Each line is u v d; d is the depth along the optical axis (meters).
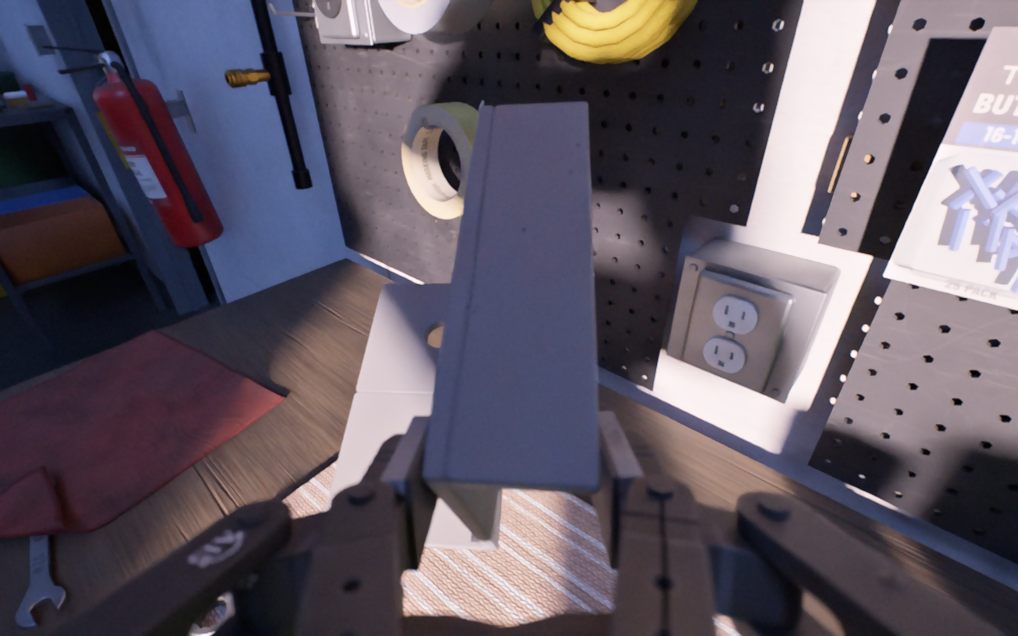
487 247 0.146
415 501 0.105
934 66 0.282
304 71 0.778
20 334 2.363
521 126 0.176
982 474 0.350
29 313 2.134
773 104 0.343
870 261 0.363
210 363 0.625
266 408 0.550
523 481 0.108
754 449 0.500
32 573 0.387
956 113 0.259
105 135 2.019
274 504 0.093
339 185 0.804
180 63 1.114
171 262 2.362
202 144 1.238
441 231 0.667
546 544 0.400
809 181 0.368
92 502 0.449
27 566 0.399
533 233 0.147
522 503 0.434
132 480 0.469
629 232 0.466
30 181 2.653
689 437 0.499
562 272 0.138
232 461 0.488
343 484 0.227
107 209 2.712
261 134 0.980
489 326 0.131
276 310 0.736
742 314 0.376
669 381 0.538
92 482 0.469
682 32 0.363
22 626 0.355
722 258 0.395
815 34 0.330
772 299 0.358
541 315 0.131
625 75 0.406
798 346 0.369
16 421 0.544
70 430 0.530
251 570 0.081
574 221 0.148
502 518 0.421
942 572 0.376
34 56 2.297
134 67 1.341
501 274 0.140
